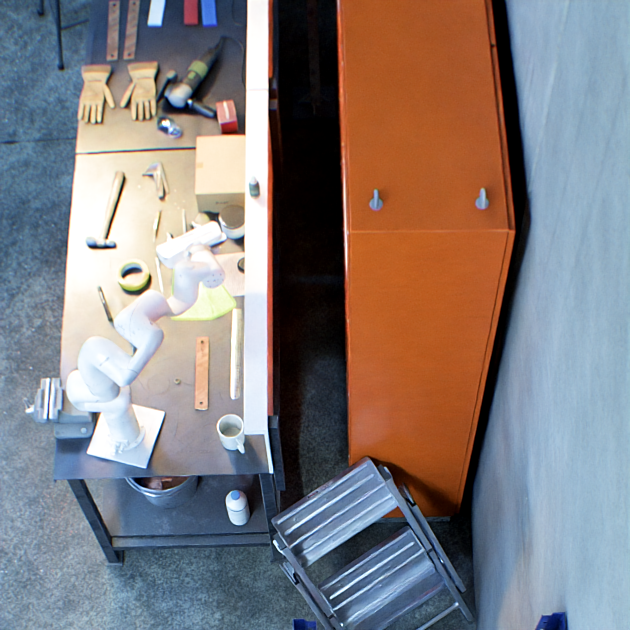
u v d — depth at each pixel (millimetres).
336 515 4591
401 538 4760
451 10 3480
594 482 2649
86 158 4688
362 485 4624
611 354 2435
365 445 4491
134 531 4997
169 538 5006
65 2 6035
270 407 4223
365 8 3483
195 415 4371
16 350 5456
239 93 4769
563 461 3013
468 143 3340
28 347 5460
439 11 3479
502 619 4254
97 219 4607
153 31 4869
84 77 4780
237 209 4513
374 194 3239
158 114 4744
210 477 5059
